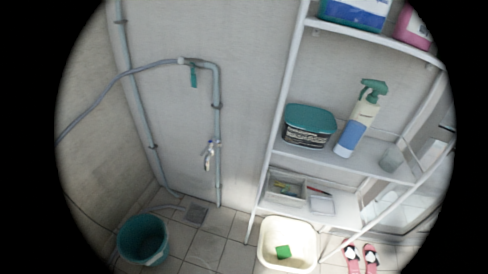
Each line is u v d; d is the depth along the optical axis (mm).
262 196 770
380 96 552
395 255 1031
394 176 489
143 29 593
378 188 821
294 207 746
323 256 1027
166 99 769
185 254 949
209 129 819
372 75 521
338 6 317
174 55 633
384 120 598
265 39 535
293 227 1088
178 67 660
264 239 1076
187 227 1073
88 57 567
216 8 508
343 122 643
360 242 1109
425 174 442
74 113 568
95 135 689
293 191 805
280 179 834
